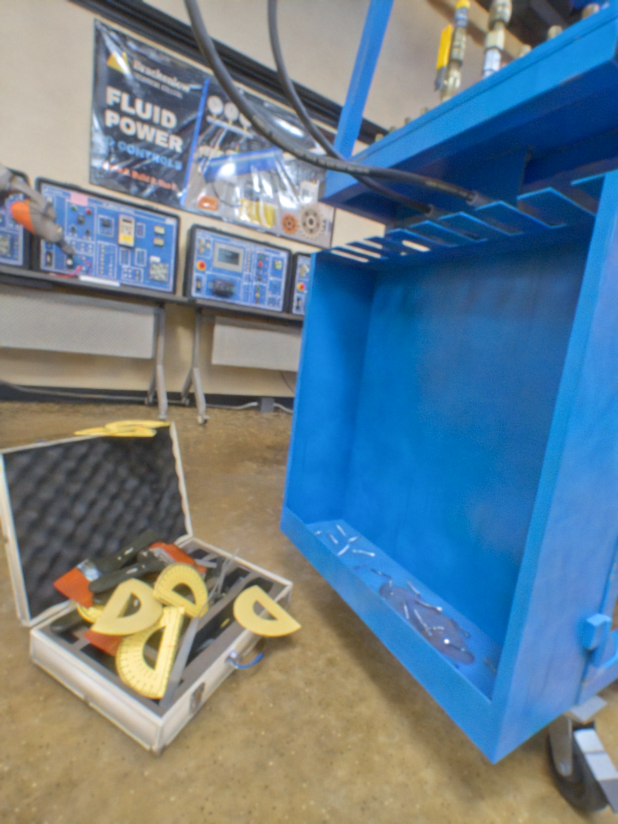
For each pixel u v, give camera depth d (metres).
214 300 2.680
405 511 0.841
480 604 0.679
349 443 1.005
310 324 0.881
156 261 2.401
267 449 2.092
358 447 0.989
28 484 0.671
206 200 2.796
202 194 2.771
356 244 0.728
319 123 3.120
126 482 0.849
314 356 0.902
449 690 0.508
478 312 0.698
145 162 2.567
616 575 0.526
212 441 2.109
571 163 0.577
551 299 0.590
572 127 0.537
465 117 0.511
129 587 0.707
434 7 3.453
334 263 0.882
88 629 0.660
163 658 0.622
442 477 0.757
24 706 0.584
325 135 3.158
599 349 0.393
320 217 3.277
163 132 2.586
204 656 0.646
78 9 2.257
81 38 2.288
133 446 0.874
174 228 2.418
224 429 2.403
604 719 0.691
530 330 0.616
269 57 2.834
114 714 0.570
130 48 2.412
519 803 0.540
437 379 0.775
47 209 1.819
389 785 0.541
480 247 0.647
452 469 0.738
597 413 0.417
